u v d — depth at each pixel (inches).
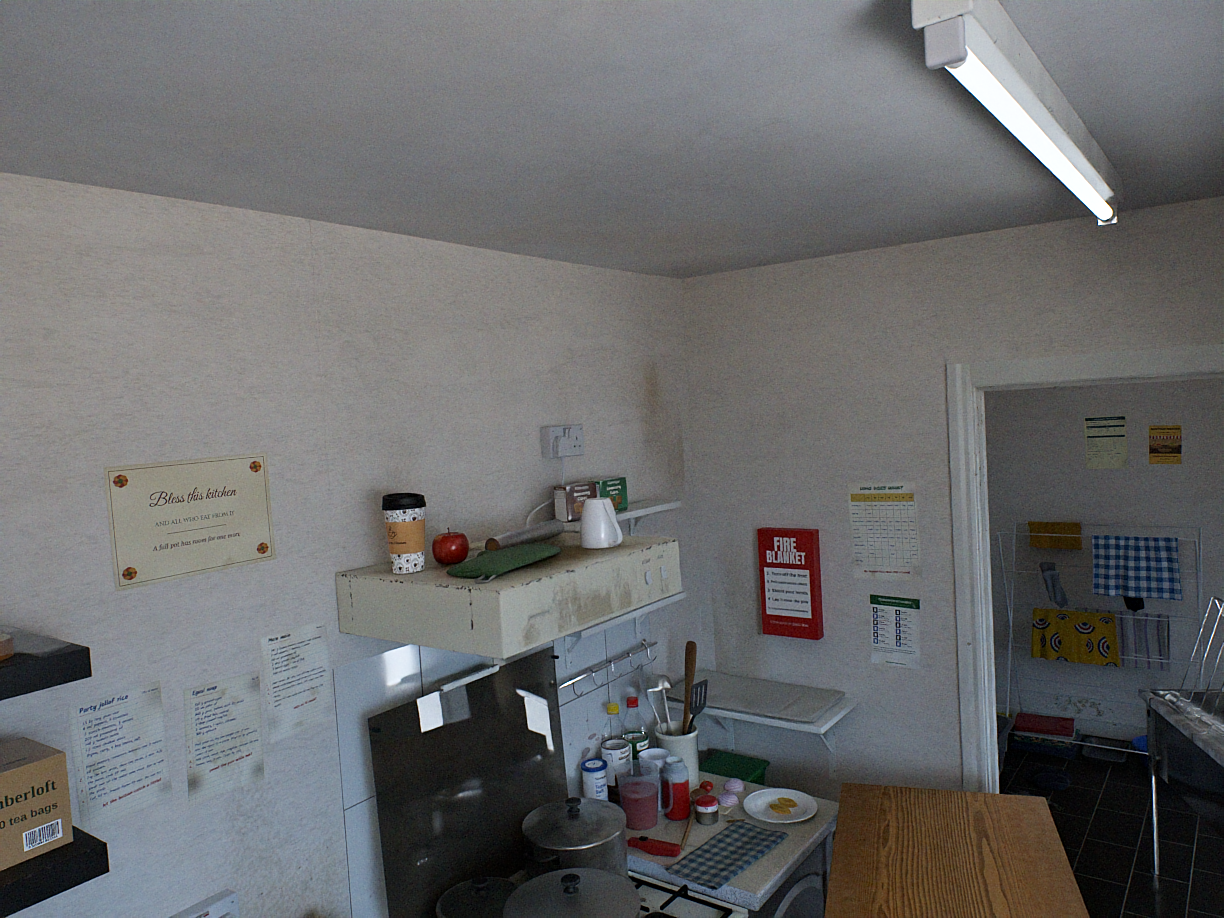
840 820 85.12
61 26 35.35
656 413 110.56
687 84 45.77
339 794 71.62
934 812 85.60
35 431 54.29
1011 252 92.28
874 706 104.84
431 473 80.26
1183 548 185.36
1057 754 187.73
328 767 70.83
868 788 91.63
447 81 43.73
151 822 59.50
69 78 40.41
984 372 94.21
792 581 107.98
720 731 117.80
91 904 56.36
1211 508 181.94
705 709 105.90
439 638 64.68
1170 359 84.20
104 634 57.31
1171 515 186.19
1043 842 78.81
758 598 112.93
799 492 108.48
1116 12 39.81
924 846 79.35
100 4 33.80
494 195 66.11
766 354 109.72
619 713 102.89
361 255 74.41
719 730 117.89
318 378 70.76
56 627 55.03
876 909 70.13
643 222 78.15
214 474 63.51
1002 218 86.78
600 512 76.09
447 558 71.59
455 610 63.44
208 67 40.24
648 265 102.43
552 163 58.67
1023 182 72.08
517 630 62.06
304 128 49.28
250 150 52.46
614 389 103.42
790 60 43.29
